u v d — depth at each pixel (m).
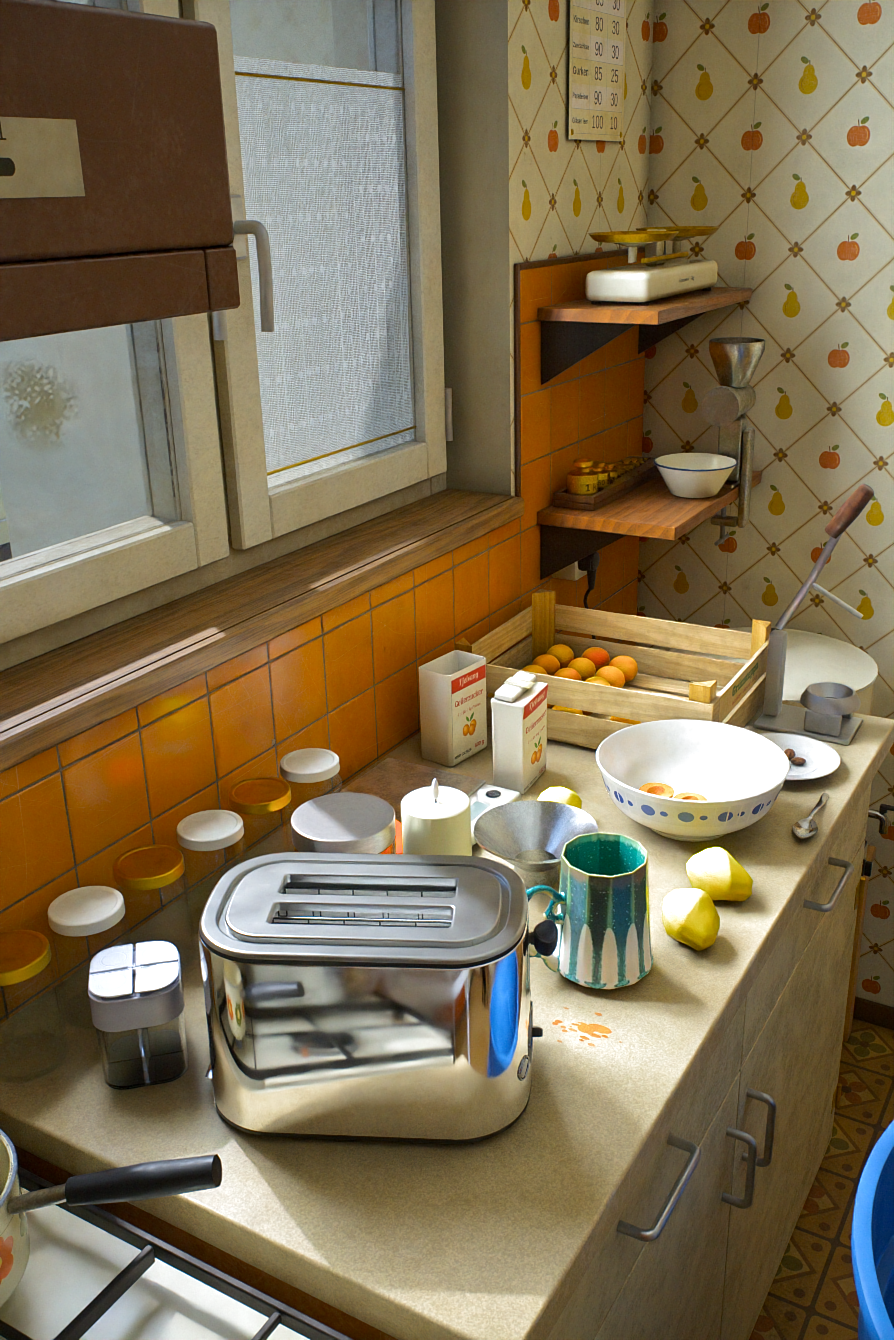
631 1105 1.050
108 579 1.339
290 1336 0.883
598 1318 1.068
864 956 2.474
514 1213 0.943
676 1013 1.165
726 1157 1.400
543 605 1.976
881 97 1.957
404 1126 1.000
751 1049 1.424
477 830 1.380
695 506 2.006
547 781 1.624
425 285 1.786
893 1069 2.383
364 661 1.632
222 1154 1.008
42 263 0.515
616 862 1.233
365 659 1.633
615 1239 1.072
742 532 2.312
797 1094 1.726
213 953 0.972
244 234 1.424
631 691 1.637
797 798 1.563
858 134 1.991
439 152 1.802
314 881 1.065
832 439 2.171
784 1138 1.696
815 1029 1.765
